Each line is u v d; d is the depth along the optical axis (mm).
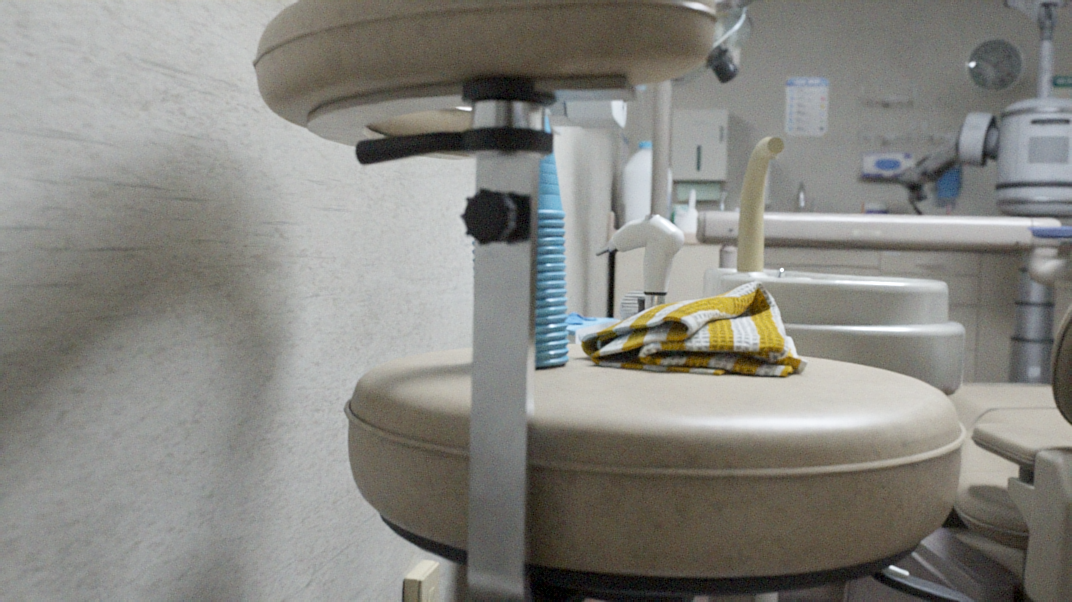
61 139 571
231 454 780
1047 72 3772
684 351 684
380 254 1090
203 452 739
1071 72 4894
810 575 550
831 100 5126
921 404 598
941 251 4546
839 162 5133
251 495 815
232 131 765
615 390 588
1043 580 1234
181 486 710
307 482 922
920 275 4569
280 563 872
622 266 2928
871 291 997
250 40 787
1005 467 1556
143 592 667
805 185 5171
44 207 559
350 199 1001
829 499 526
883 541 550
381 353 1104
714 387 606
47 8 555
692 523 512
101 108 606
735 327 690
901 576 702
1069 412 1275
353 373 1025
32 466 557
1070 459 1215
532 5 458
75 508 595
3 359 532
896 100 5063
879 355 982
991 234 2205
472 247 1464
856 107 5103
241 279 787
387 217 1108
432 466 562
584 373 651
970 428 1736
